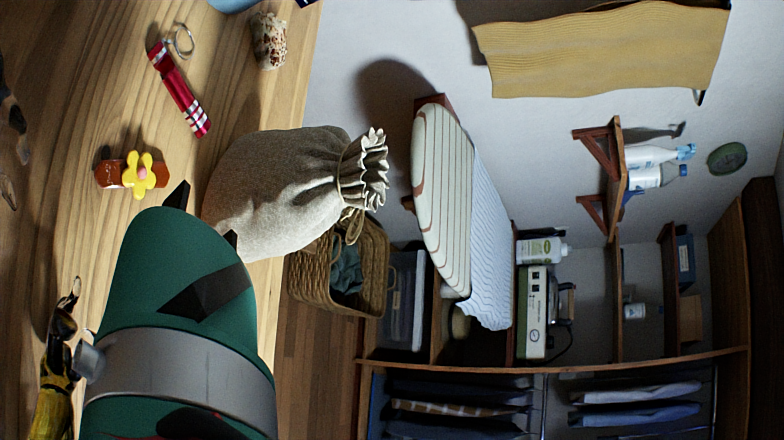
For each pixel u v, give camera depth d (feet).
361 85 3.514
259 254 0.909
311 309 5.853
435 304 6.379
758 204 3.518
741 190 4.020
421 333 6.759
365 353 6.670
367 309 6.436
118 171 0.730
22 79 0.513
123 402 0.278
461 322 6.659
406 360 8.117
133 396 0.288
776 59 1.918
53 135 0.597
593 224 5.909
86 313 0.655
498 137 4.032
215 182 0.949
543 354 5.479
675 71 2.118
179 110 0.931
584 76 2.398
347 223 6.149
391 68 3.266
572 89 2.563
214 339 0.366
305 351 5.639
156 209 0.459
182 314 0.359
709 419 4.840
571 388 6.498
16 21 0.479
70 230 0.635
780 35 1.700
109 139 0.736
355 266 6.079
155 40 0.851
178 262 0.425
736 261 4.230
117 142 0.757
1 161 0.474
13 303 0.486
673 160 3.793
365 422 6.491
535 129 3.797
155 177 0.808
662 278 6.102
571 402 5.391
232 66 1.110
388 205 6.070
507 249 5.211
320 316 6.039
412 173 2.556
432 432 5.898
